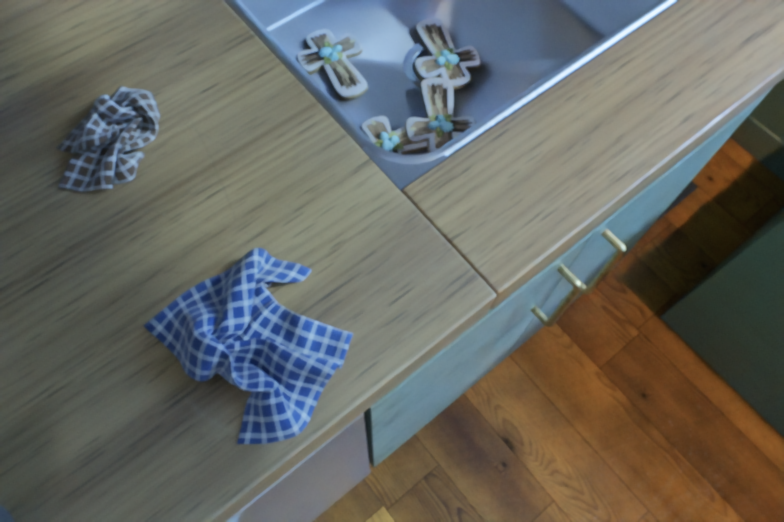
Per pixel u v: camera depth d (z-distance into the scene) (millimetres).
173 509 380
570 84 530
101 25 547
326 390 413
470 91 742
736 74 540
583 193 484
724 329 1263
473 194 481
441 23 777
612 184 488
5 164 483
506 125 510
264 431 396
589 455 1288
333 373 418
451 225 469
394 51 766
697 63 544
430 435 1298
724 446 1302
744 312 1186
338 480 891
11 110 505
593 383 1353
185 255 453
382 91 738
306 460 588
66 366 416
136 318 432
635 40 554
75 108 507
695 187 1402
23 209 466
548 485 1261
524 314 909
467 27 786
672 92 529
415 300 442
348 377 417
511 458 1282
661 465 1283
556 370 1364
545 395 1339
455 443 1292
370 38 774
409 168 490
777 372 1210
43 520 375
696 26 563
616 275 1466
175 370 417
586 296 1441
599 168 494
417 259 456
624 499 1253
